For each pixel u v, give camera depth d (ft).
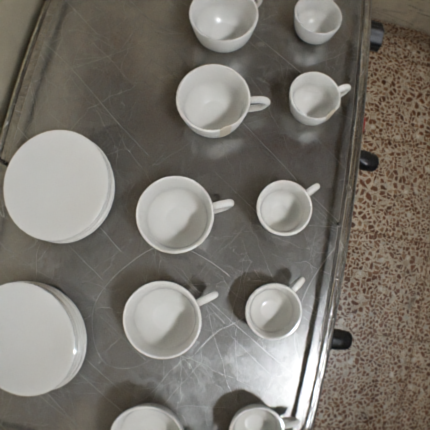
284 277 1.917
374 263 6.345
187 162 1.990
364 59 1.942
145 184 1.977
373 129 6.634
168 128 2.013
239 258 1.929
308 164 1.987
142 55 2.066
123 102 2.032
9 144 2.022
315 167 1.985
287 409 1.833
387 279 6.310
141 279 1.918
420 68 6.790
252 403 1.787
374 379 6.099
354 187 1.987
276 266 1.924
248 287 1.912
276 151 1.996
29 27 2.459
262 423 1.810
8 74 2.362
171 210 1.943
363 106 2.043
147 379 1.856
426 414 5.999
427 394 6.047
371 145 6.598
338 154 1.993
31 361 1.700
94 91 2.042
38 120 2.024
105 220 1.955
